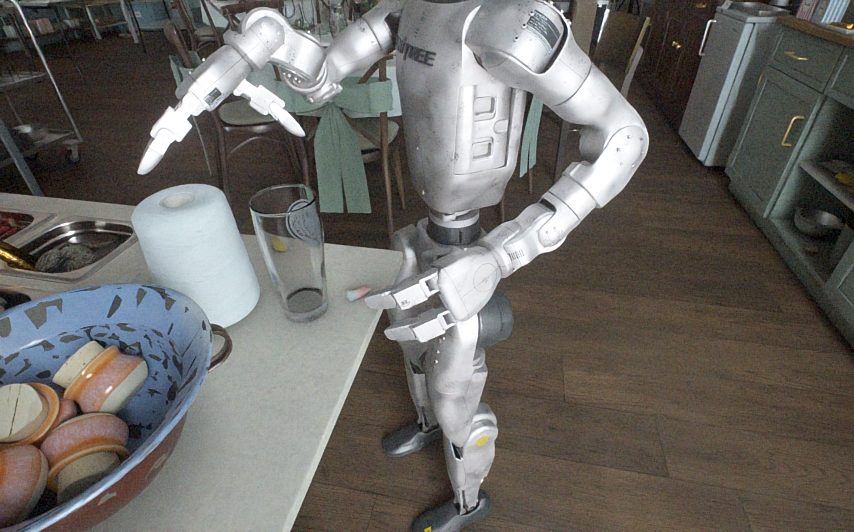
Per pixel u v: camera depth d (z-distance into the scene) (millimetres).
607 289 1828
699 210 2353
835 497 1139
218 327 423
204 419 456
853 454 1234
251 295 571
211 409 466
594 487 1167
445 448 936
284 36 528
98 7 7352
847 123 1799
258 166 2881
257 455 424
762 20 2308
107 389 402
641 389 1420
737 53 2410
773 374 1463
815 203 1996
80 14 7069
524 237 565
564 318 1690
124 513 381
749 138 2296
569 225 572
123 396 412
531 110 2053
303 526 1096
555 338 1606
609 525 1091
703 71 2810
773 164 2060
